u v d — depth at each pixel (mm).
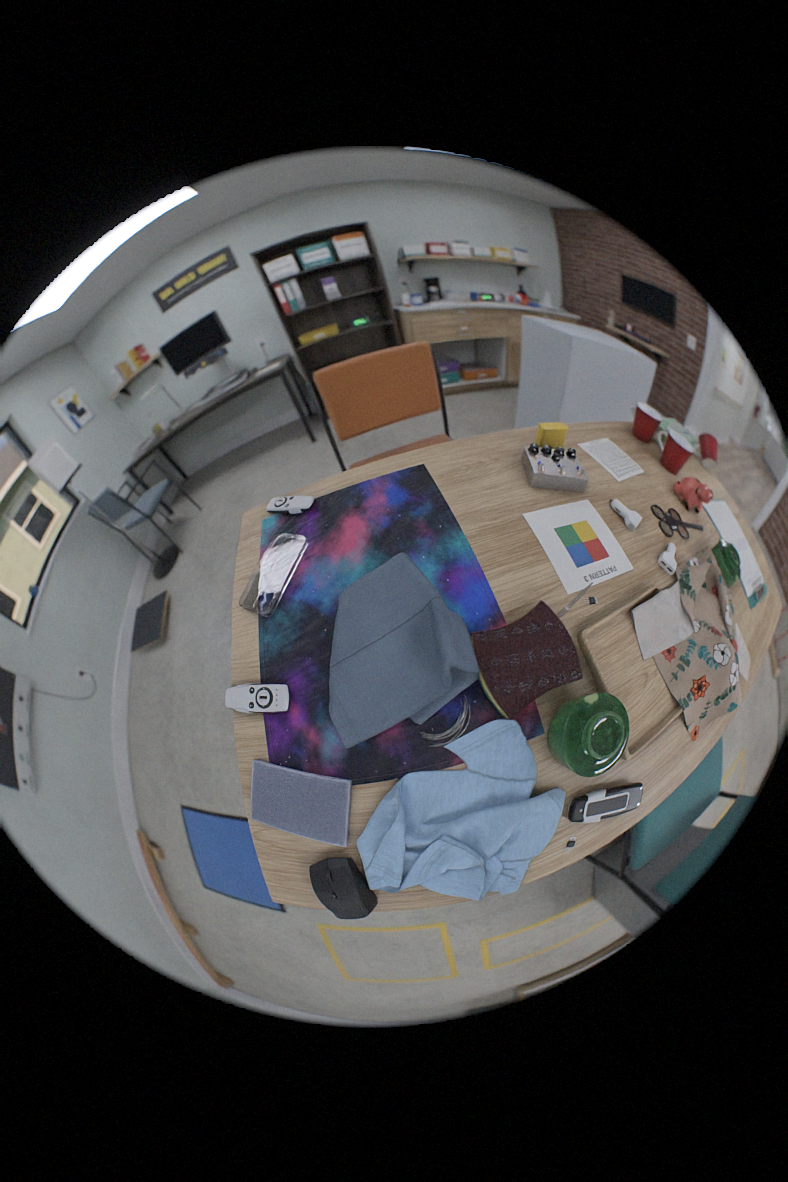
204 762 1010
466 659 282
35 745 408
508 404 1770
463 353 1981
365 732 295
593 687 251
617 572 303
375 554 424
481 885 151
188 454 2350
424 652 325
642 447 397
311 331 1599
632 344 833
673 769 137
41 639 726
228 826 820
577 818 167
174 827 823
